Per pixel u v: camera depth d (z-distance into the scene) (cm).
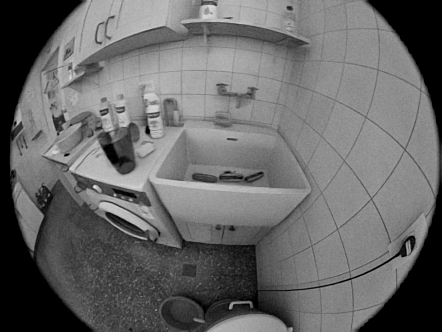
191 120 80.9
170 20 27.0
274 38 42.1
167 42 50.0
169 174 54.3
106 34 19.7
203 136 75.4
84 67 36.1
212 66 61.6
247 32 41.3
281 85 66.3
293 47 47.2
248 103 75.4
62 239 46.7
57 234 45.3
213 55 57.3
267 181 80.8
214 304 51.7
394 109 9.4
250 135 74.2
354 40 12.8
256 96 72.2
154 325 30.0
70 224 67.8
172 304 51.7
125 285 51.9
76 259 43.1
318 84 39.0
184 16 34.5
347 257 18.5
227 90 70.8
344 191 27.7
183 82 67.3
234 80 66.7
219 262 87.4
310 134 48.0
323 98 37.5
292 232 51.9
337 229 26.7
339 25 14.4
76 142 49.4
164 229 63.6
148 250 84.9
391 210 10.1
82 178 40.1
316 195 41.1
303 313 19.4
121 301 37.3
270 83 66.3
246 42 51.5
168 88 69.2
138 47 47.1
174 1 20.8
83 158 46.2
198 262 85.5
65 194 92.5
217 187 40.4
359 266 12.8
